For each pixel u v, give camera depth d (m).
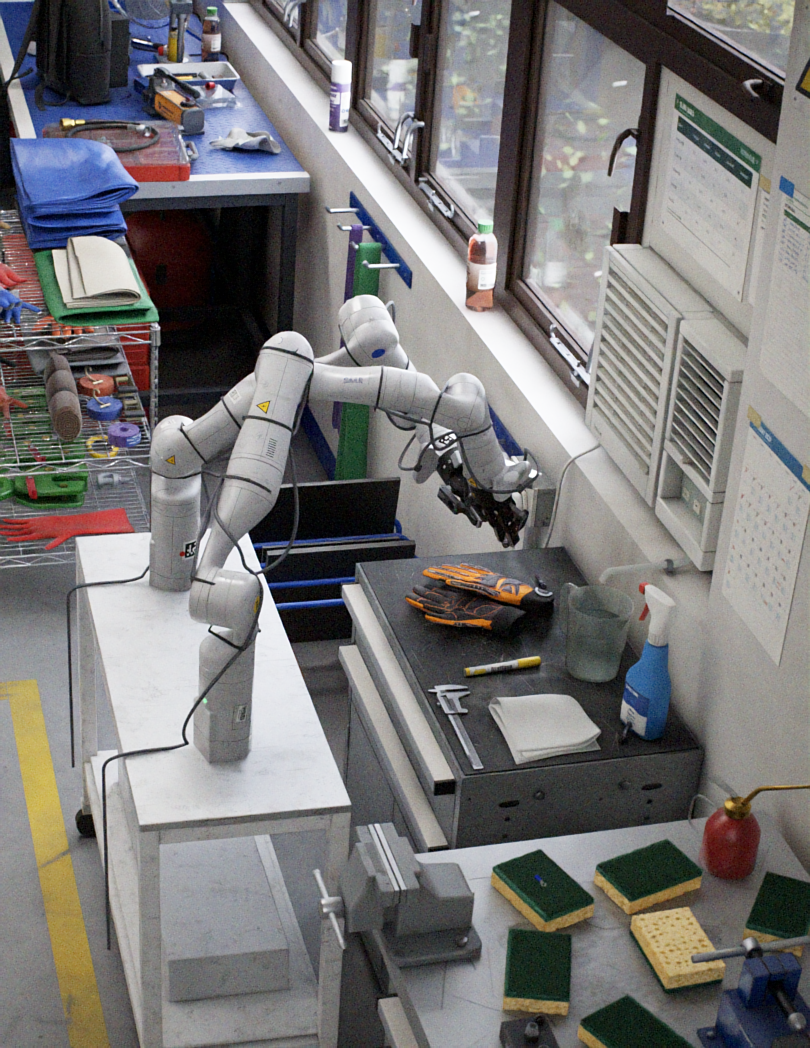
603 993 2.479
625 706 3.165
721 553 3.031
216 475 3.586
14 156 5.102
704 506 3.236
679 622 3.214
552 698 3.188
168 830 3.004
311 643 4.865
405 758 3.344
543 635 3.424
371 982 3.753
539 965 2.475
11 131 7.891
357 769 3.726
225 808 3.035
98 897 3.925
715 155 3.197
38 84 6.218
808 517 2.729
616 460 3.512
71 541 5.248
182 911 3.421
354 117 5.498
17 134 5.796
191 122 5.750
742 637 2.974
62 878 3.969
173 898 3.452
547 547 3.839
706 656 3.114
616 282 3.450
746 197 3.095
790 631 2.809
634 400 3.408
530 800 3.088
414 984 2.475
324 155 5.461
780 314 2.764
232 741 3.132
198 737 3.161
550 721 3.157
